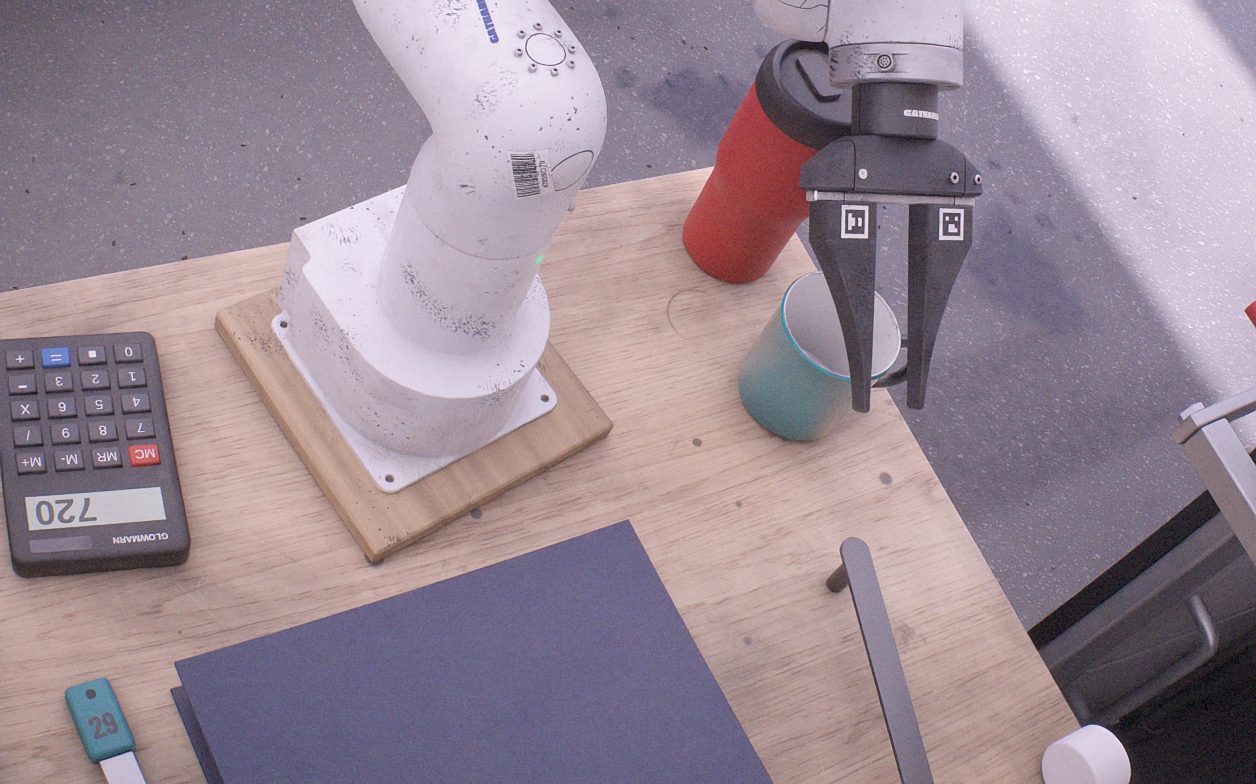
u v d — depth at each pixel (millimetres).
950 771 854
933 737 866
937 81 843
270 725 687
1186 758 1924
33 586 725
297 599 782
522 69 681
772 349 937
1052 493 2148
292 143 2055
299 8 2217
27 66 1962
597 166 2234
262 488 816
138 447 782
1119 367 2362
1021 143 2623
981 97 2663
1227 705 2006
